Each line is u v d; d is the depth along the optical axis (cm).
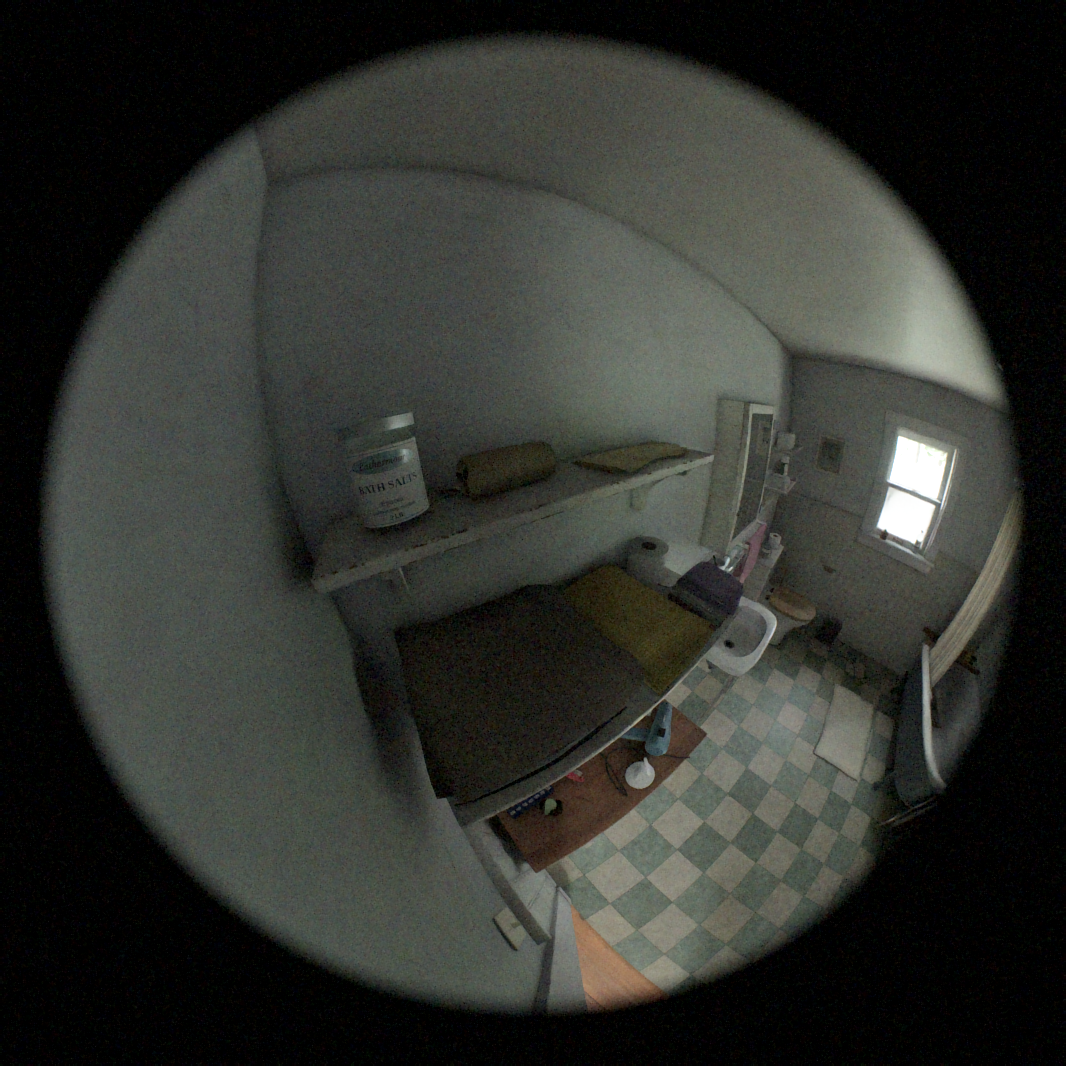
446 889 13.7
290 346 24.6
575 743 33.1
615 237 41.8
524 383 45.7
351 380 31.5
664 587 69.7
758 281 53.6
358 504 28.3
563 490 38.2
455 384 39.8
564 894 54.0
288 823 6.5
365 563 24.8
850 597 141.5
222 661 9.7
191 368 9.3
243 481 18.9
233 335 15.0
